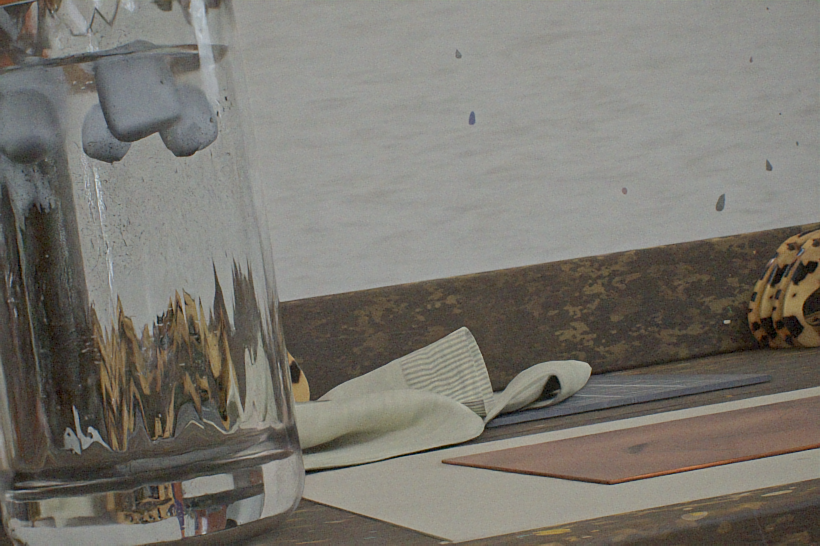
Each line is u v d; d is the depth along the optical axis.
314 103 1.092
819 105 1.169
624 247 1.133
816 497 0.422
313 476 0.665
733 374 0.841
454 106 1.112
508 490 0.518
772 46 1.164
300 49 1.091
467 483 0.555
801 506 0.420
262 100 1.084
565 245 1.124
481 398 0.793
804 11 1.170
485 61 1.118
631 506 0.441
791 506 0.420
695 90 1.150
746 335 1.109
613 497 0.464
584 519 0.435
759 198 1.156
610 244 1.131
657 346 1.095
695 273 1.103
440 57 1.112
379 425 0.738
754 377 0.802
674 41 1.148
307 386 0.944
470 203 1.111
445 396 0.737
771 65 1.163
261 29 1.087
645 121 1.141
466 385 0.798
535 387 0.790
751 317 1.065
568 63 1.131
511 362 1.073
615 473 0.507
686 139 1.146
